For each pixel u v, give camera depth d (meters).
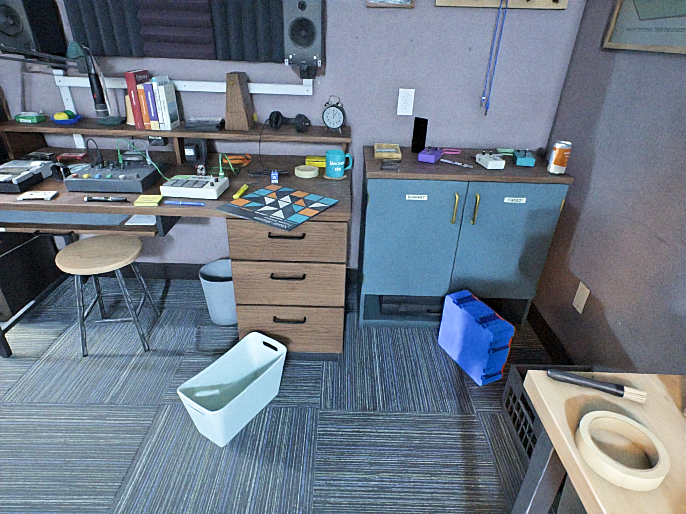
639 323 1.369
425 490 1.338
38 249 2.147
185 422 1.537
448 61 1.841
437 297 1.995
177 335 1.958
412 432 1.527
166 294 2.248
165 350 1.867
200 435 1.491
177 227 2.238
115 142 2.023
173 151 2.022
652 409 0.637
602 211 1.575
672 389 0.674
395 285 1.891
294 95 1.913
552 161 1.649
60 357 1.813
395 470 1.395
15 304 2.007
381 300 2.016
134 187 1.510
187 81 1.864
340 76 1.873
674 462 0.560
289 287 1.590
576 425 0.606
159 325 2.019
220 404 1.578
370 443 1.481
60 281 2.122
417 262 1.832
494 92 1.902
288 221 1.335
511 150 1.955
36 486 1.318
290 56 1.620
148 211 1.420
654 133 1.330
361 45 1.813
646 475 0.516
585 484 0.536
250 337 1.656
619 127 1.496
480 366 1.692
